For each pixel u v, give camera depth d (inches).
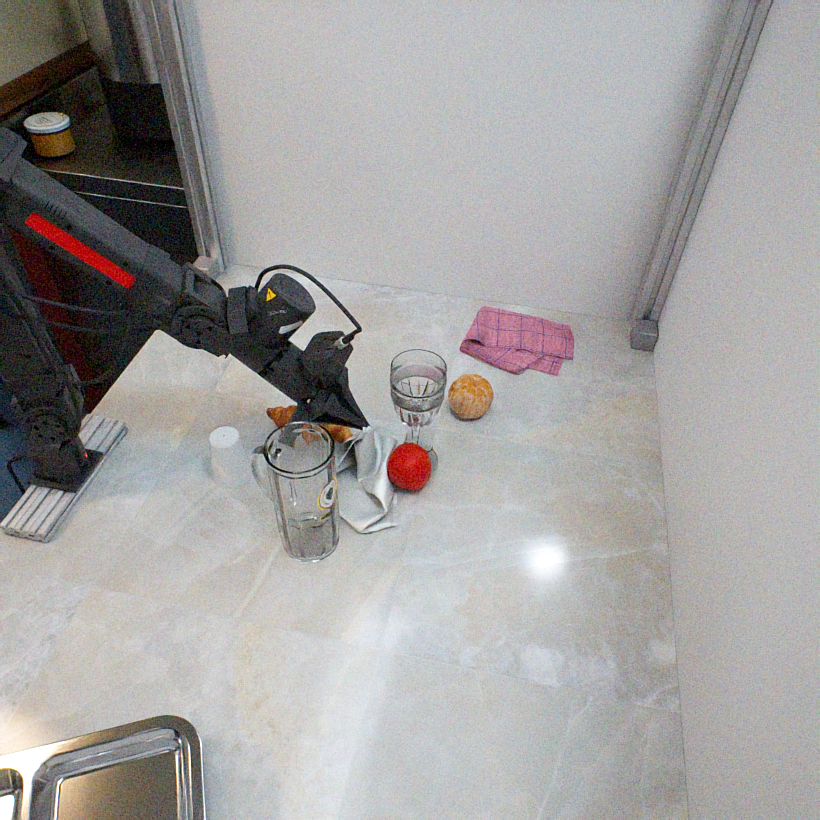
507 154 41.13
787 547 21.01
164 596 31.25
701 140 36.79
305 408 32.29
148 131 55.05
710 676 25.50
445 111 40.14
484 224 44.66
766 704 20.64
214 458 34.74
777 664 20.37
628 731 27.48
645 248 43.45
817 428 20.37
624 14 34.86
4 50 51.01
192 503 35.10
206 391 41.17
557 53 36.75
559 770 26.36
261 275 30.96
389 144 42.25
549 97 38.39
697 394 33.32
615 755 26.81
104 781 25.63
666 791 25.93
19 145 25.13
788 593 20.44
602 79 37.17
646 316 45.49
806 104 25.56
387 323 46.51
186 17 39.53
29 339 28.71
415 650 29.71
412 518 34.79
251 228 48.71
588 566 33.02
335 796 25.50
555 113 38.91
